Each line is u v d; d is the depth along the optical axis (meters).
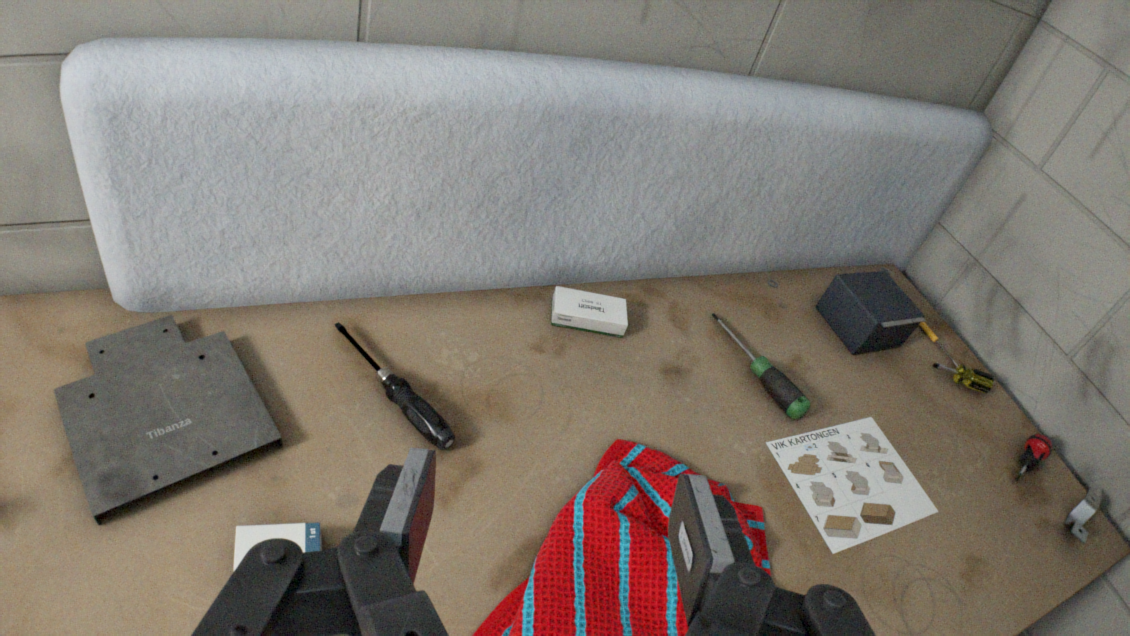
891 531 0.760
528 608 0.572
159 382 0.638
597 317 0.870
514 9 0.673
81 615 0.475
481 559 0.618
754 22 0.787
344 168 0.684
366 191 0.715
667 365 0.875
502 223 0.819
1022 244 1.032
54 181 0.612
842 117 0.902
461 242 0.818
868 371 0.973
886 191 1.056
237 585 0.117
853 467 0.822
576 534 0.637
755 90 0.834
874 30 0.859
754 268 1.079
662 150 0.824
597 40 0.734
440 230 0.792
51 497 0.536
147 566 0.523
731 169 0.892
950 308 1.175
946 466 0.865
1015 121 1.021
